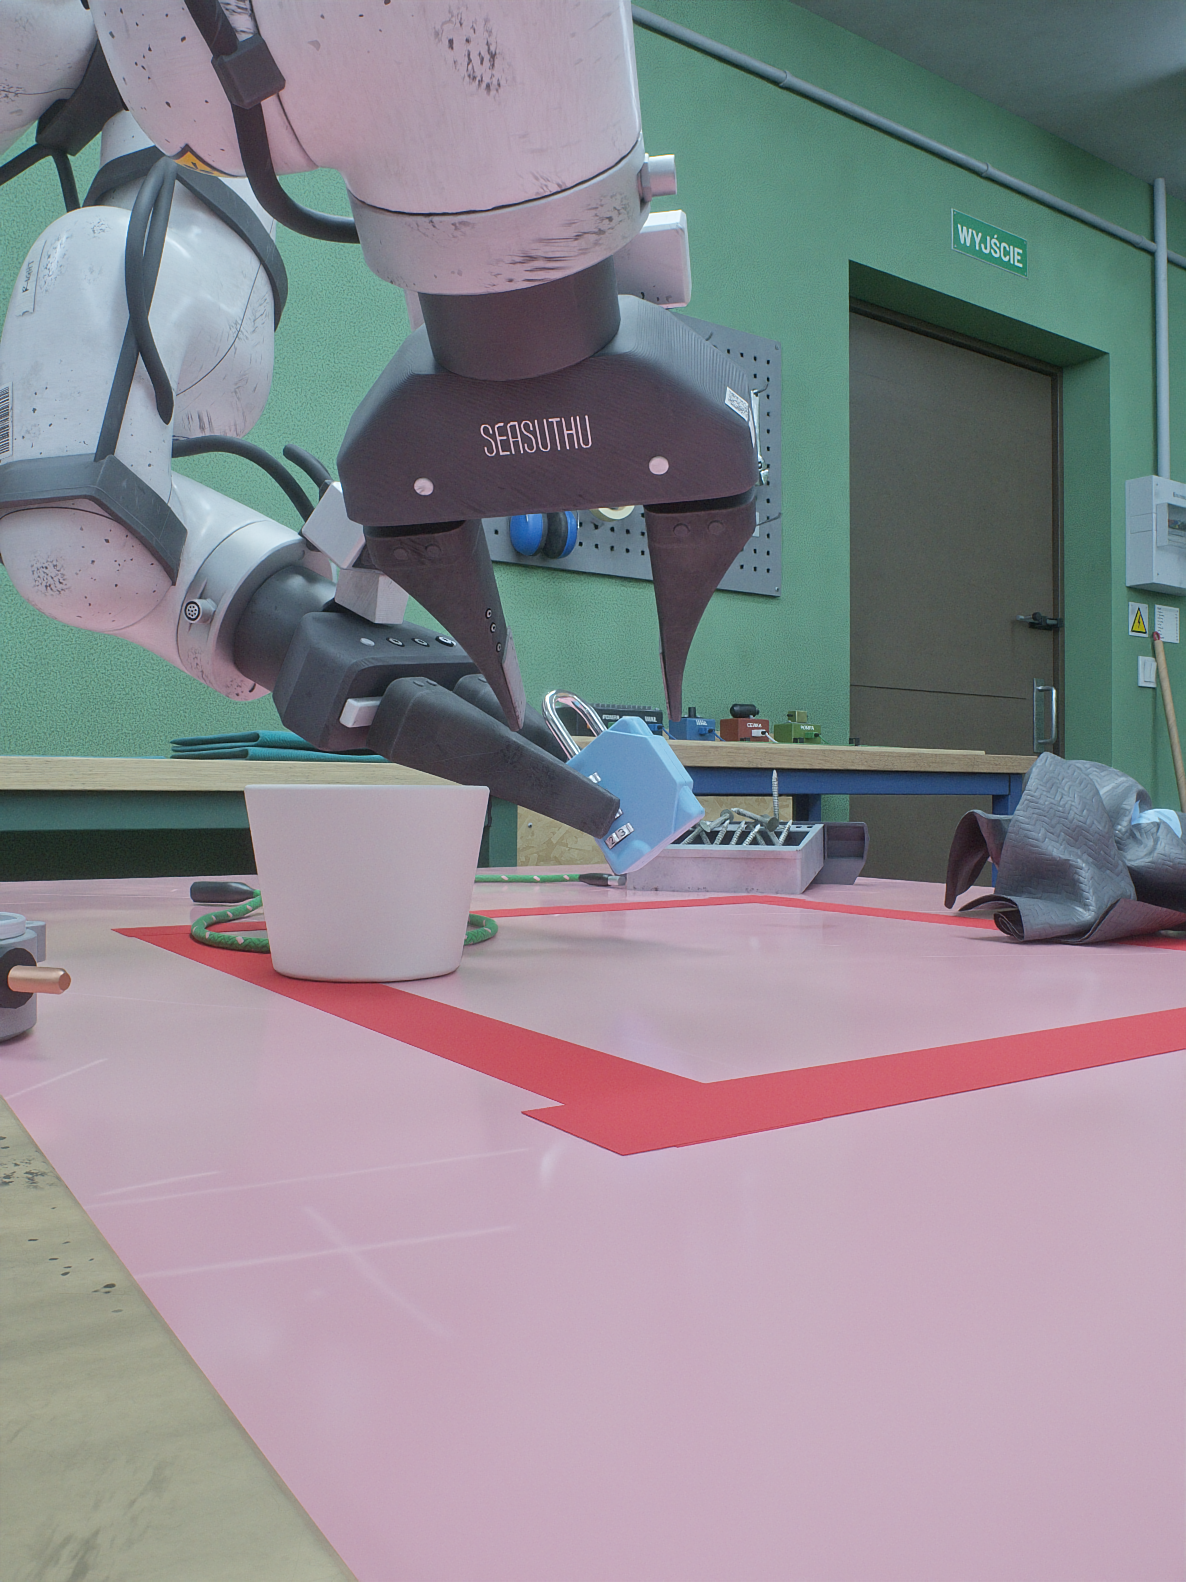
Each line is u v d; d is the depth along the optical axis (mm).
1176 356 3715
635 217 317
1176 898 540
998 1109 236
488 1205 181
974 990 382
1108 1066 274
